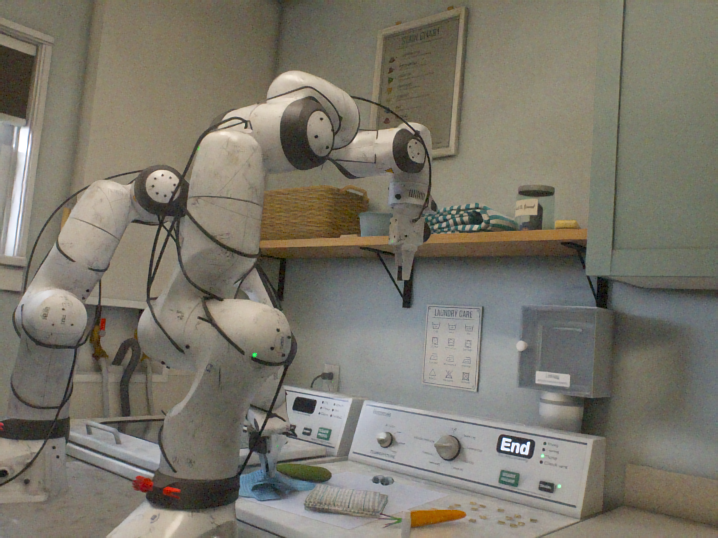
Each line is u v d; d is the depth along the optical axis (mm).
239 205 953
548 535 1336
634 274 1390
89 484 1381
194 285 933
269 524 1292
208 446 917
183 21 2446
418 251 2022
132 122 2295
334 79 2541
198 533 886
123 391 2243
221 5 2573
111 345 2329
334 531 1246
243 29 2653
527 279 1919
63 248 1324
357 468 1827
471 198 2076
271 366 910
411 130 1419
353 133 1204
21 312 1288
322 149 1022
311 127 1000
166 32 2394
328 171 2502
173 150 2416
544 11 1988
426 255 2106
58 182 2196
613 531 1405
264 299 1503
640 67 1442
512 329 1931
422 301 2149
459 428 1752
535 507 1549
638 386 1684
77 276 1350
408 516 1148
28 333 1247
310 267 2502
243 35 2653
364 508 1354
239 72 2639
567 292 1836
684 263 1329
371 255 2234
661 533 1421
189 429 916
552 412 1692
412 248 1425
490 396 1950
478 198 2059
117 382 2256
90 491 1329
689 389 1607
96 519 1157
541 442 1602
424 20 2256
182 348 941
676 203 1359
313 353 2438
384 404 1933
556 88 1932
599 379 1666
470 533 1305
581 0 1915
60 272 1348
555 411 1688
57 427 1292
